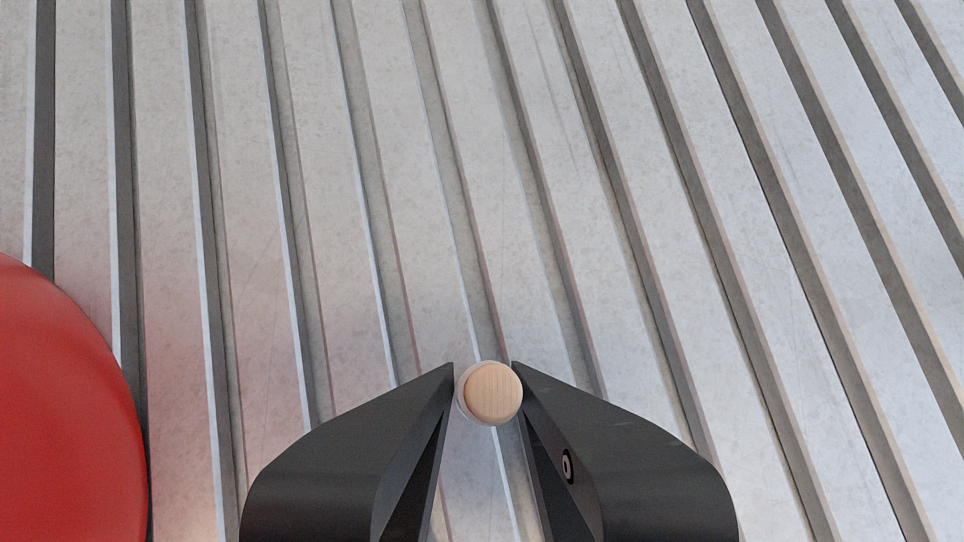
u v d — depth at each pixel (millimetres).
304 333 168
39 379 119
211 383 156
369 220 178
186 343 158
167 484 147
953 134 184
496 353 171
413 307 163
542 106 184
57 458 115
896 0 208
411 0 211
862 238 183
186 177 174
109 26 192
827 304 169
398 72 187
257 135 179
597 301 165
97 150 176
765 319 164
